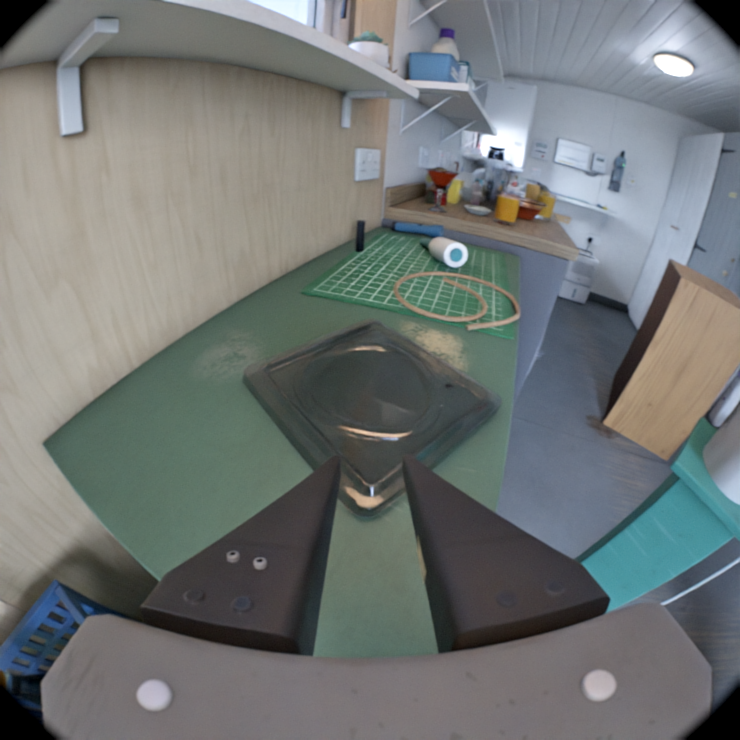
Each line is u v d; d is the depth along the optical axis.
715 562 0.764
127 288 0.316
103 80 0.177
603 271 2.696
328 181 0.640
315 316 0.477
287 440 0.290
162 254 0.348
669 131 1.653
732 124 1.080
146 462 0.250
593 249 2.635
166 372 0.354
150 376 0.345
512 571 0.060
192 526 0.211
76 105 0.162
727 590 0.640
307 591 0.062
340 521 0.230
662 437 1.250
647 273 2.347
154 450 0.262
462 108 0.958
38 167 0.165
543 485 1.194
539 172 2.473
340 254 0.718
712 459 0.214
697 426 0.270
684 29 0.478
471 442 0.300
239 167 0.410
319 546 0.081
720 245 1.246
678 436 1.179
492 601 0.052
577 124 2.062
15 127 0.124
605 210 2.236
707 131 1.429
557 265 0.828
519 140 2.195
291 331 0.440
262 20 0.189
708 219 1.366
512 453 1.333
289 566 0.067
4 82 0.089
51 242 0.209
